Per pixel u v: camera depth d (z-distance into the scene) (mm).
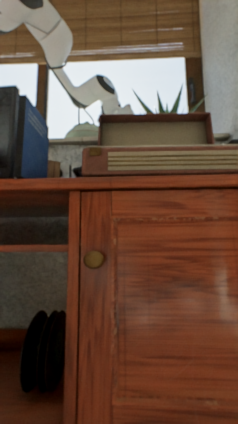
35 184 471
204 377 421
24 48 1205
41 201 590
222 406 408
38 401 514
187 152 492
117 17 1211
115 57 1168
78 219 472
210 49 1105
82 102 1062
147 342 434
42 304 836
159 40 1178
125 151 496
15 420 463
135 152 494
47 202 603
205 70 1178
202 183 457
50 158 931
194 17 1190
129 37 1189
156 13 1205
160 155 491
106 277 451
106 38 1195
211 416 405
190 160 488
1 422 460
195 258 456
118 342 436
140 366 428
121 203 475
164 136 862
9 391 551
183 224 468
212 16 1081
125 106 1024
